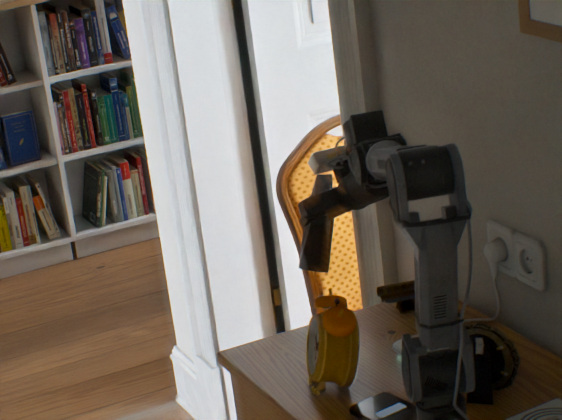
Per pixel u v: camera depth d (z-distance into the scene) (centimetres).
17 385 451.0
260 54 366.7
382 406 216.4
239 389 242.0
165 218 401.8
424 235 179.2
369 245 282.1
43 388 446.6
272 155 374.8
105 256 549.1
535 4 211.5
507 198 234.6
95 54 535.6
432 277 182.3
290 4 366.7
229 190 375.6
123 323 486.6
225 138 371.6
